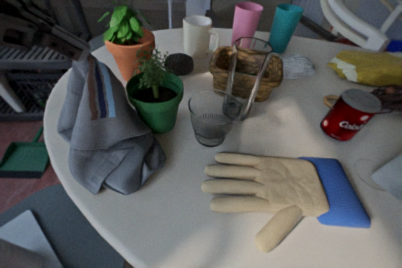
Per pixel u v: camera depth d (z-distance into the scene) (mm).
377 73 547
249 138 400
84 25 1247
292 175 322
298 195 298
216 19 1042
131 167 306
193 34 541
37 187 1039
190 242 267
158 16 1345
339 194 309
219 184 304
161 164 335
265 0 1237
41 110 1311
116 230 271
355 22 988
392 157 393
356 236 287
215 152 371
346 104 361
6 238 610
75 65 243
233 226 285
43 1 849
